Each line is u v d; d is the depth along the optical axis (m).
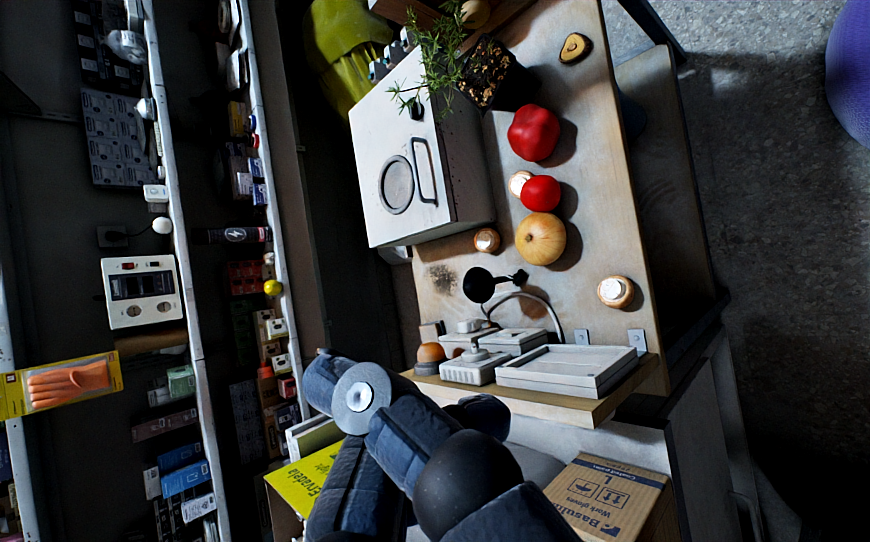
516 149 0.565
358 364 0.087
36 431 1.160
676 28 1.030
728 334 1.015
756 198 0.941
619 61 0.985
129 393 1.353
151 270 1.168
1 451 0.909
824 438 0.894
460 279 0.762
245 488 1.568
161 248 1.478
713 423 0.671
